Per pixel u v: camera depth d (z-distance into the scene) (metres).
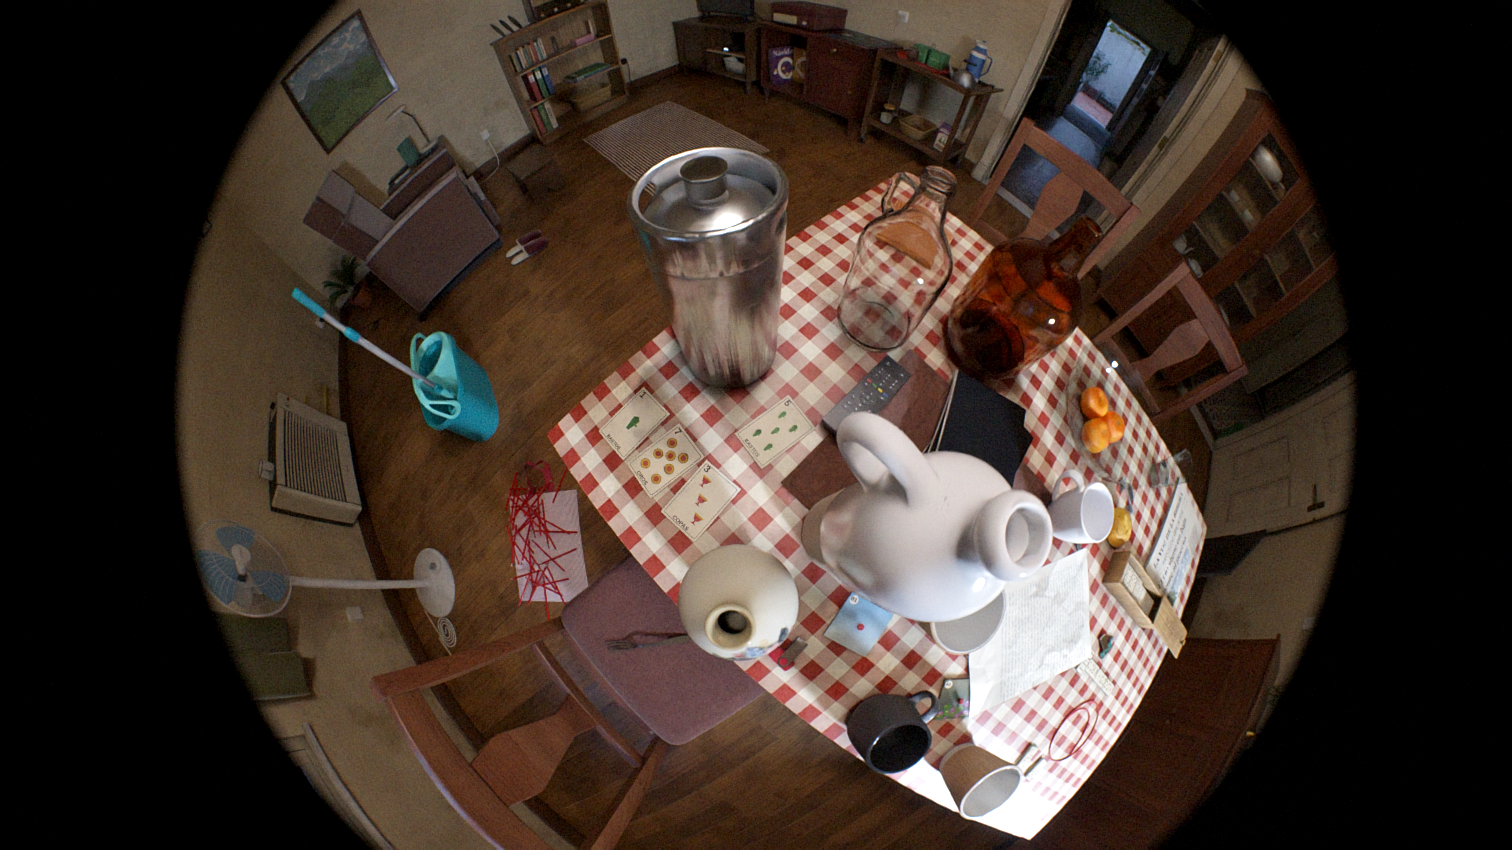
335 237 0.697
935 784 0.302
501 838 0.117
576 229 1.641
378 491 1.126
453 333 1.431
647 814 0.731
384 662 0.619
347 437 1.042
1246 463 0.814
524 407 1.299
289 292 0.798
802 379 0.521
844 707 0.366
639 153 1.879
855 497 0.218
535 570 1.041
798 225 1.626
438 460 1.206
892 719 0.292
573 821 0.658
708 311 0.324
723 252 0.252
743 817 0.753
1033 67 0.969
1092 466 0.475
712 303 0.312
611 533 1.149
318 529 0.660
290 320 0.803
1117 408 0.515
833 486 0.466
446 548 1.077
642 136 1.964
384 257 0.977
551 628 0.606
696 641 0.283
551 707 0.892
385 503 1.110
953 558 0.137
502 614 1.010
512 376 1.346
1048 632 0.383
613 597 0.669
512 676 0.920
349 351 1.422
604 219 1.659
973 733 0.333
